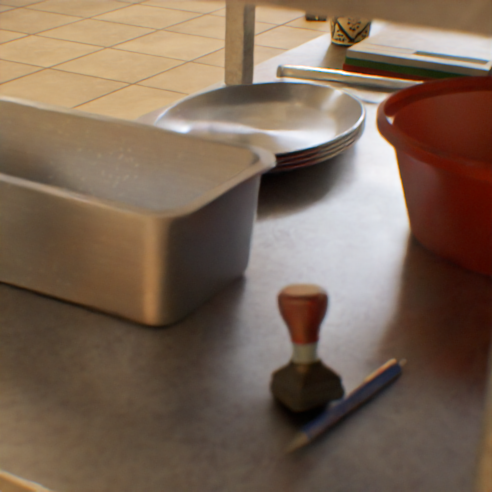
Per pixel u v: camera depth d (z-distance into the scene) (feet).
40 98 6.395
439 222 3.056
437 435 2.313
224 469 2.185
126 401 2.405
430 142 3.513
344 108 4.163
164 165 3.114
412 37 5.114
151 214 2.532
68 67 7.037
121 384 2.469
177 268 2.648
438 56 4.858
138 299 2.685
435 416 2.380
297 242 3.215
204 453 2.233
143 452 2.231
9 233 2.819
